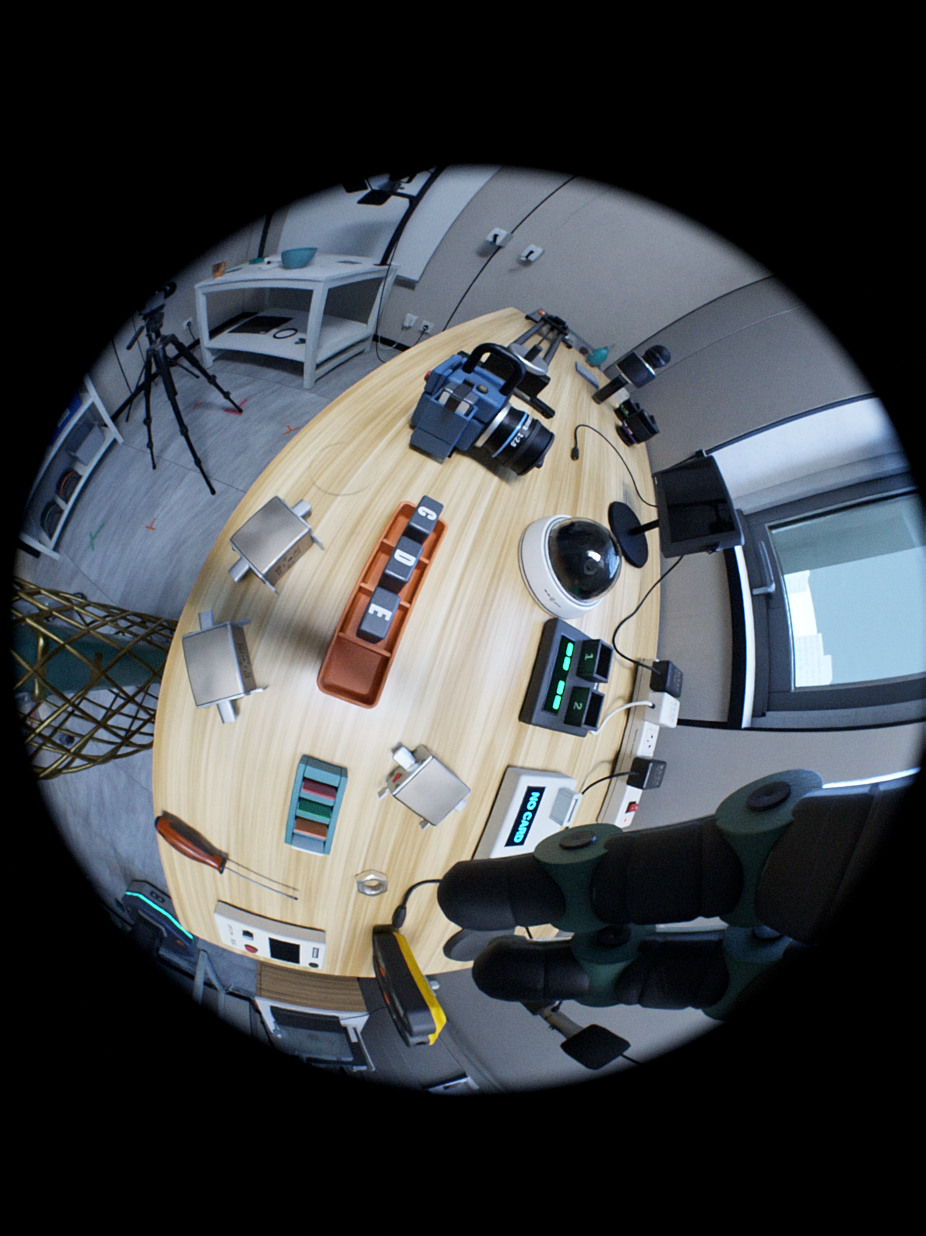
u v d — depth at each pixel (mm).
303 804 134
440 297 760
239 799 127
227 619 144
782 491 300
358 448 202
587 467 371
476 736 230
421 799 172
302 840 128
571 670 263
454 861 203
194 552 674
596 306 615
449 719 220
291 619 170
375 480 209
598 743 308
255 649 154
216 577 140
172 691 112
